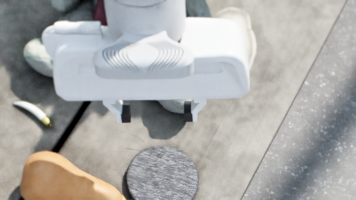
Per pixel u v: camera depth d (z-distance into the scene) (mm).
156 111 1012
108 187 939
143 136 999
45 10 1036
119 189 973
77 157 979
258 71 1048
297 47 1066
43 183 896
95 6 997
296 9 1084
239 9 1073
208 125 1015
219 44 777
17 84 999
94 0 998
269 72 1049
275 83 1045
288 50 1063
